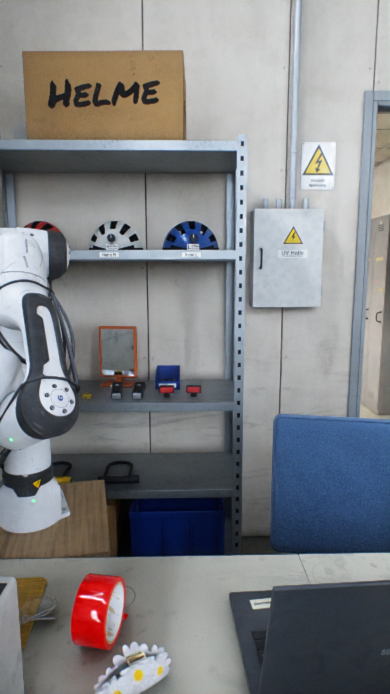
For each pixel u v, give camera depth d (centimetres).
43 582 87.0
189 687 65.4
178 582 87.3
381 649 55.1
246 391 226.5
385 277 417.1
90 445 229.0
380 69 204.2
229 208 210.0
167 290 217.6
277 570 90.8
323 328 222.3
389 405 436.6
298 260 206.1
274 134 207.5
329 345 223.8
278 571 90.5
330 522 141.3
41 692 64.6
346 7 199.8
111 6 197.5
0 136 204.9
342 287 219.4
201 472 205.8
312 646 53.9
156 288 217.3
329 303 220.5
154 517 196.2
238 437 186.1
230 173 207.6
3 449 112.2
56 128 168.8
